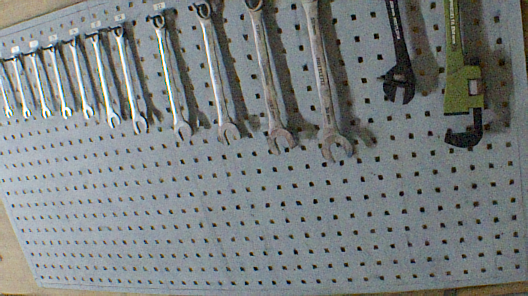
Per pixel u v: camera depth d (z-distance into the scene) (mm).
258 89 1004
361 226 1074
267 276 1145
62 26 1026
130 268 1198
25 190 1172
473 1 925
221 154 1059
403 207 1050
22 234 1226
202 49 990
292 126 1020
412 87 938
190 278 1179
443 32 932
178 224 1131
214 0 956
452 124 984
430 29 932
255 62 987
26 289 1322
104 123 1072
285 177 1058
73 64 1034
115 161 1100
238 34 972
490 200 1025
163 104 1038
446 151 1002
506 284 1103
